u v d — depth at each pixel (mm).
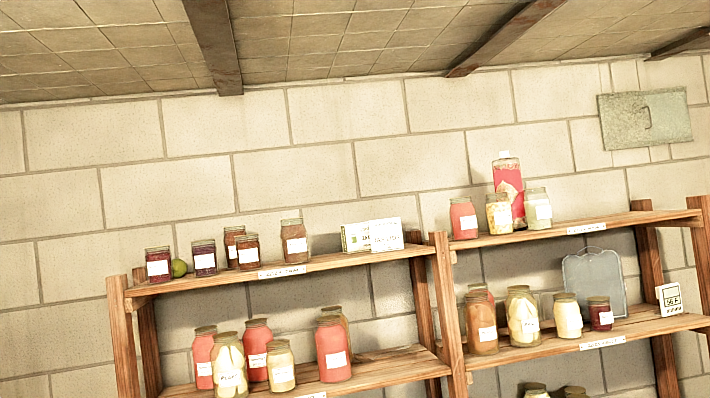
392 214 1740
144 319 1520
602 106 1883
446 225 1770
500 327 1783
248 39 1278
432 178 1771
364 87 1749
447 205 1775
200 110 1651
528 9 1225
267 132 1684
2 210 1537
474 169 1799
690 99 1963
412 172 1759
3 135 1549
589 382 1829
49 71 1323
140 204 1604
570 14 1391
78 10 1005
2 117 1551
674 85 1955
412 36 1409
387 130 1754
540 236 1480
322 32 1293
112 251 1584
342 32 1310
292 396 1344
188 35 1200
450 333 1418
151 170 1616
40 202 1556
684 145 1948
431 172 1771
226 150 1658
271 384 1390
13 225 1540
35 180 1557
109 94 1591
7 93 1458
